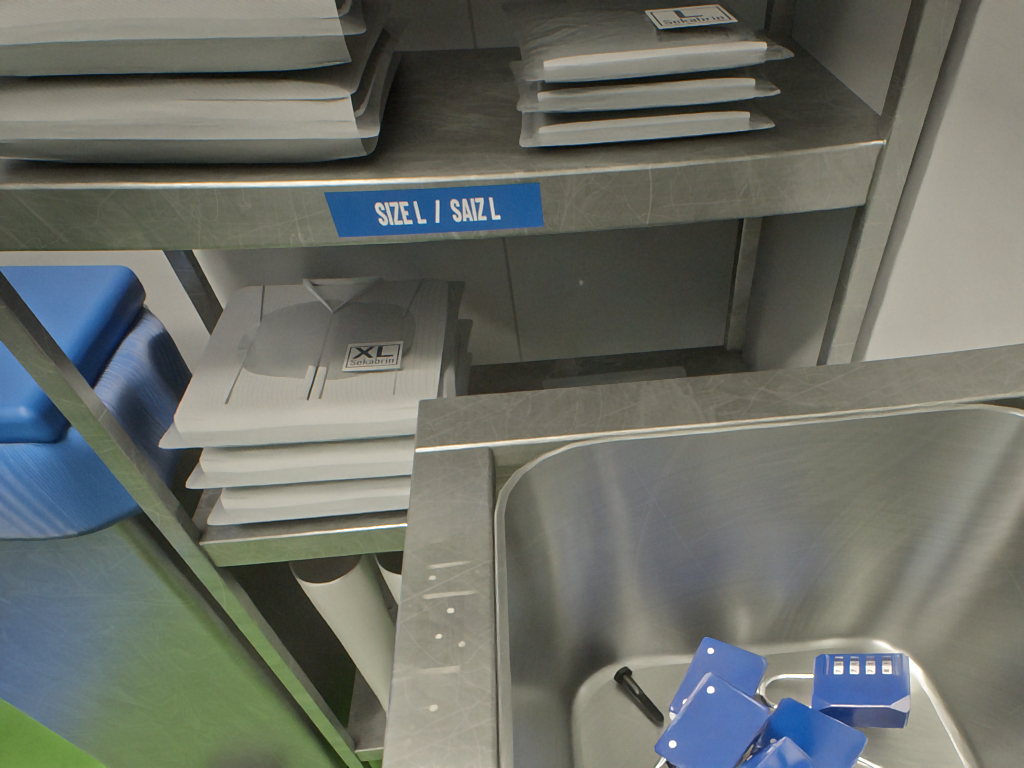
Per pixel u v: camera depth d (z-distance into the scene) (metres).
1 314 0.483
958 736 0.333
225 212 0.449
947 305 0.460
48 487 0.592
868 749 0.332
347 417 0.596
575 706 0.350
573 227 0.474
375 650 0.914
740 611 0.349
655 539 0.304
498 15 0.659
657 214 0.474
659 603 0.337
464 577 0.215
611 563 0.312
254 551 0.684
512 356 0.921
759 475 0.283
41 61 0.400
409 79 0.576
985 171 0.415
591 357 0.876
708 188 0.466
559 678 0.325
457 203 0.455
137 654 0.807
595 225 0.475
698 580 0.328
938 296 0.469
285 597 0.979
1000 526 0.293
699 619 0.350
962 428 0.275
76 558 0.678
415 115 0.520
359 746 1.049
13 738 1.248
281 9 0.395
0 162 0.453
